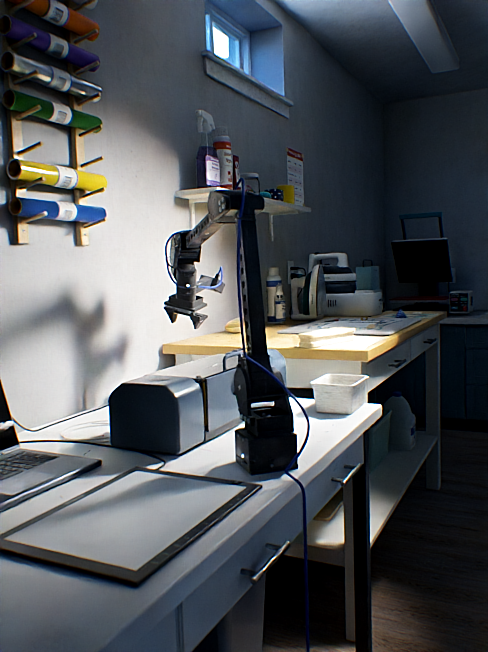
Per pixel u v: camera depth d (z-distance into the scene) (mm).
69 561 781
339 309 2887
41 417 1552
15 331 1473
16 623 658
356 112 4069
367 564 1640
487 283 4495
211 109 2320
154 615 694
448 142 4530
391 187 4747
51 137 1575
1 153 1431
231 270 2478
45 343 1562
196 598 839
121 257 1838
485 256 4485
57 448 1323
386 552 2401
